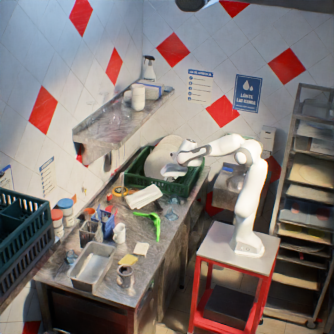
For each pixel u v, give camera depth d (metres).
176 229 2.827
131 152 3.584
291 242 2.993
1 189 1.694
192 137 3.558
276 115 3.240
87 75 2.596
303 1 1.009
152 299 2.798
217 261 2.653
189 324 3.014
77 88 2.511
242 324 2.895
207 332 3.170
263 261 2.647
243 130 3.384
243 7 2.957
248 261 2.642
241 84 3.215
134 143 3.609
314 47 2.922
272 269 2.953
